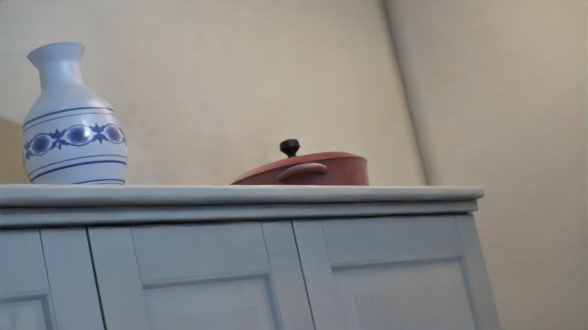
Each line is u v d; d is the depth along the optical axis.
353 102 2.506
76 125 1.516
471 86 2.591
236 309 1.510
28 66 1.793
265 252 1.589
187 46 2.112
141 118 1.962
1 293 1.222
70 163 1.508
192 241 1.478
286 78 2.332
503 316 2.541
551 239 2.473
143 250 1.405
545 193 2.482
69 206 1.317
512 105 2.530
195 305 1.455
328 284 1.682
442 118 2.636
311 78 2.403
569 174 2.449
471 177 2.590
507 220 2.536
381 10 2.714
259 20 2.314
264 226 1.602
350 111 2.486
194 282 1.467
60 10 1.881
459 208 2.025
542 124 2.487
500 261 2.546
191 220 1.482
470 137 2.592
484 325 2.008
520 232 2.517
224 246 1.525
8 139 1.721
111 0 1.985
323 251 1.695
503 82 2.543
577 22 2.439
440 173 2.638
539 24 2.492
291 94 2.330
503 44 2.544
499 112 2.549
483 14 2.573
